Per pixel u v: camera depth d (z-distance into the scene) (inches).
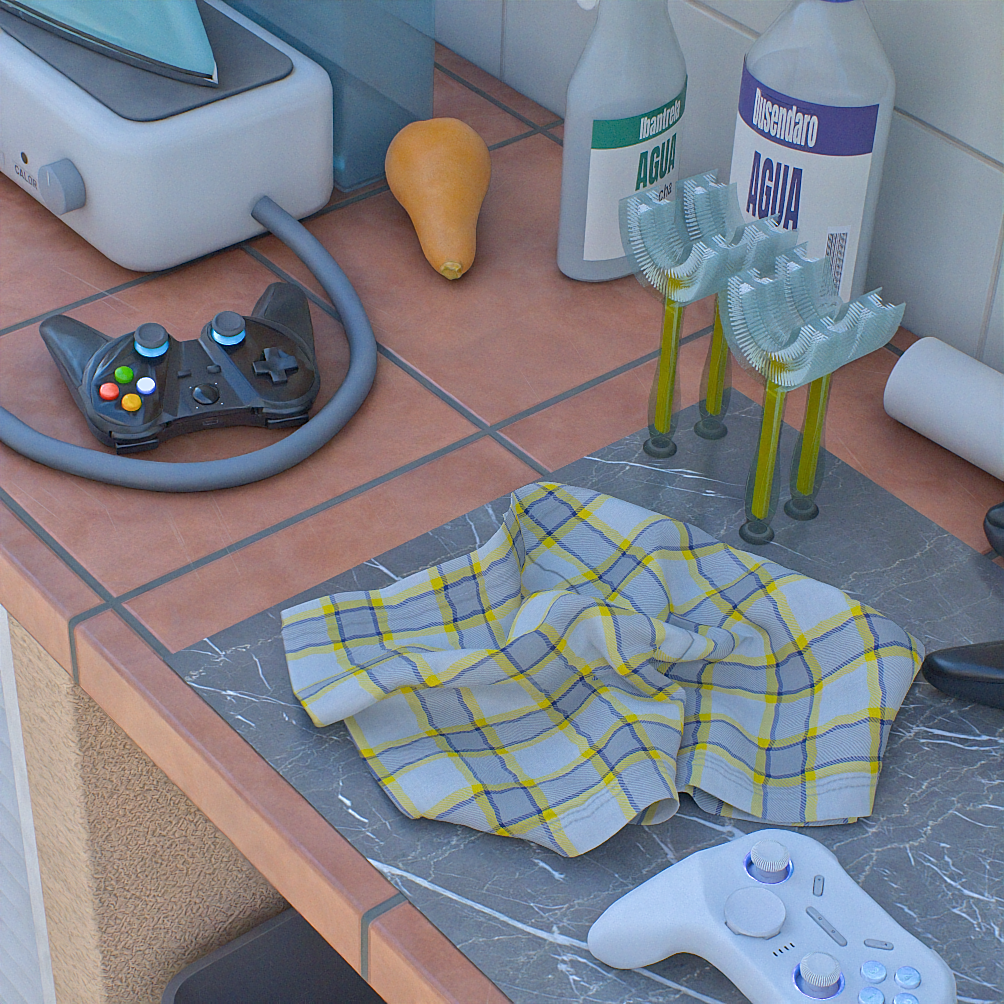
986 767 43.89
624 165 54.69
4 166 58.62
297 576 47.59
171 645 45.78
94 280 56.06
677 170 56.70
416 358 53.96
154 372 50.86
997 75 50.62
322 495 49.75
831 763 42.88
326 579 47.55
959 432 50.54
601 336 54.97
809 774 43.03
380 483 50.16
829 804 42.48
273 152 56.03
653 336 55.05
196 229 55.67
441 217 56.29
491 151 61.73
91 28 56.33
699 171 59.79
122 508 49.14
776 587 45.58
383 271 56.86
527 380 53.42
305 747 43.63
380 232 58.29
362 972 41.35
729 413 52.65
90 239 56.27
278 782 42.91
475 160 57.35
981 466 50.70
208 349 51.60
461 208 56.56
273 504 49.44
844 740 43.03
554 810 41.44
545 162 61.37
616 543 47.74
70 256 56.87
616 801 41.19
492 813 41.52
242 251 57.34
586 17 61.05
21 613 48.26
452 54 66.02
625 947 39.10
